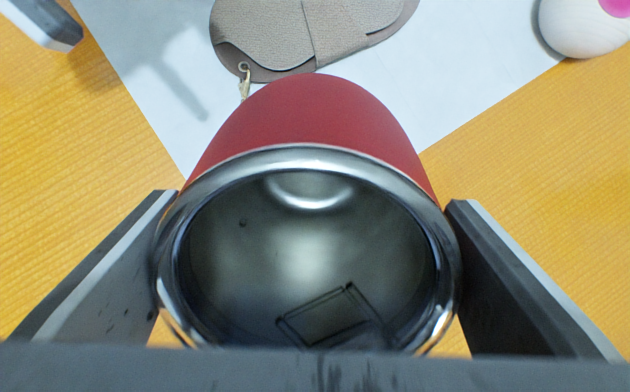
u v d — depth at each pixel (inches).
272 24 9.11
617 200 10.62
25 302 8.80
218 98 9.41
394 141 3.47
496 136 10.25
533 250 10.29
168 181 9.23
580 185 10.50
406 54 10.00
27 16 3.13
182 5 9.36
